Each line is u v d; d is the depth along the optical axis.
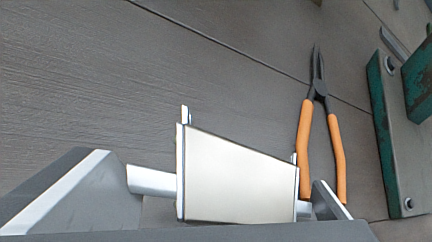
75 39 0.078
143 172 0.062
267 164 0.081
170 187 0.067
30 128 0.071
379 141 0.221
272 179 0.083
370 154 0.217
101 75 0.083
